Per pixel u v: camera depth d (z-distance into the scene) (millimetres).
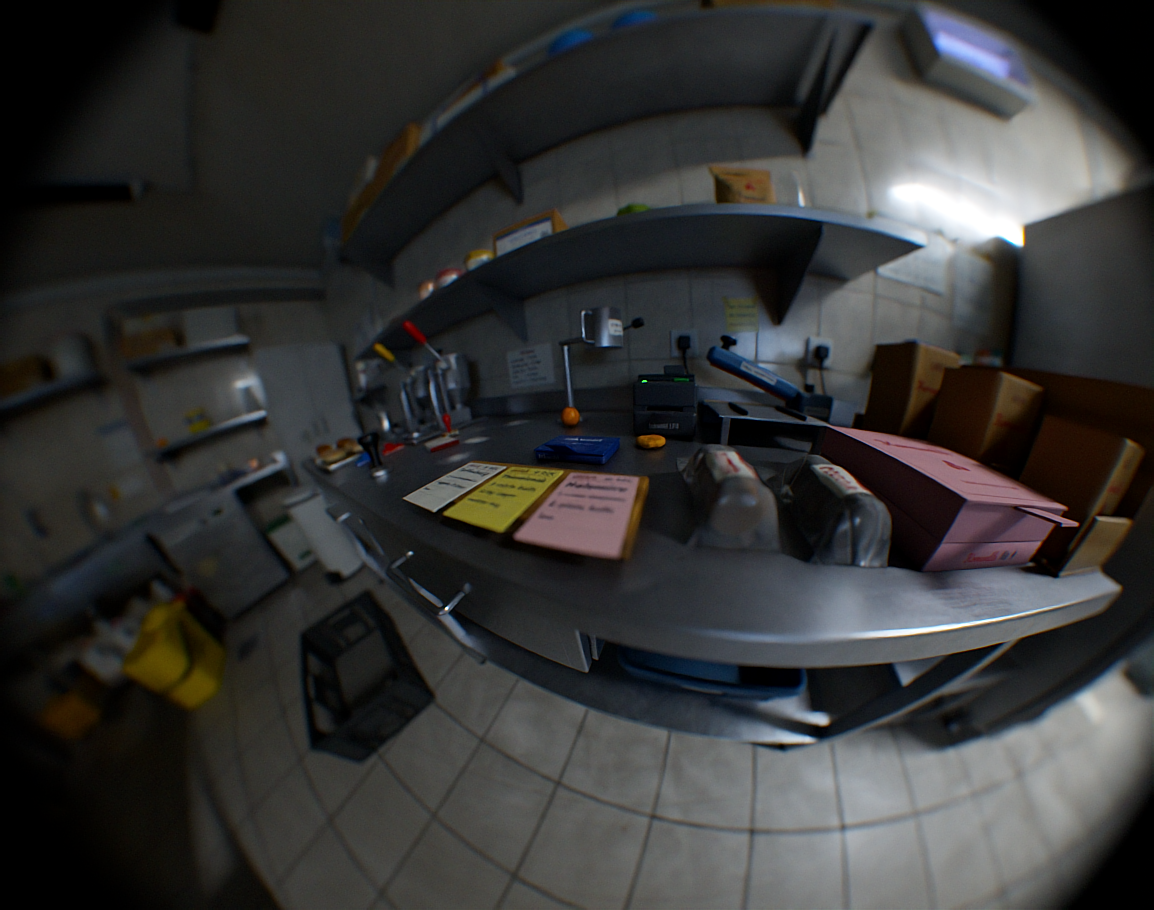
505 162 387
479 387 929
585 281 604
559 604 128
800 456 294
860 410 446
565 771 388
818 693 327
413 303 857
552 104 217
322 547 937
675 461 310
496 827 217
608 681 514
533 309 701
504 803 284
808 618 85
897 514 104
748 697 376
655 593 124
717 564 137
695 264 462
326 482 367
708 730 347
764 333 494
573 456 326
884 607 69
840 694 384
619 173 395
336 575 998
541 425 620
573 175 430
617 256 447
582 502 185
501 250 439
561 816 265
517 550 168
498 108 203
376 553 1020
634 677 517
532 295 678
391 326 634
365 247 592
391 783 248
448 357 664
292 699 328
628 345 658
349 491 297
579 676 533
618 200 445
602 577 140
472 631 665
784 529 155
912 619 53
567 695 480
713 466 172
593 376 740
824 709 283
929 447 124
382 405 1324
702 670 497
